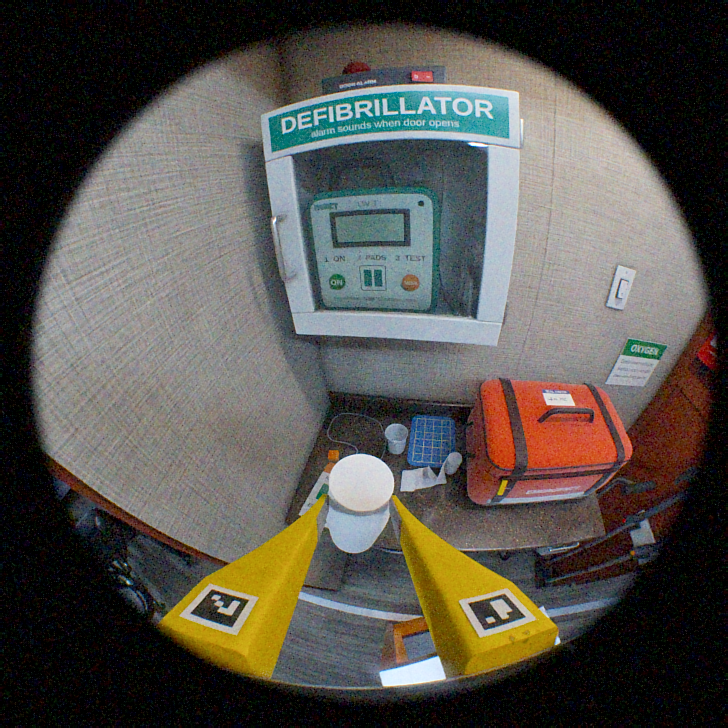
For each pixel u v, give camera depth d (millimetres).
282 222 338
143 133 123
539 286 484
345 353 719
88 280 124
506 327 570
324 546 810
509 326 566
